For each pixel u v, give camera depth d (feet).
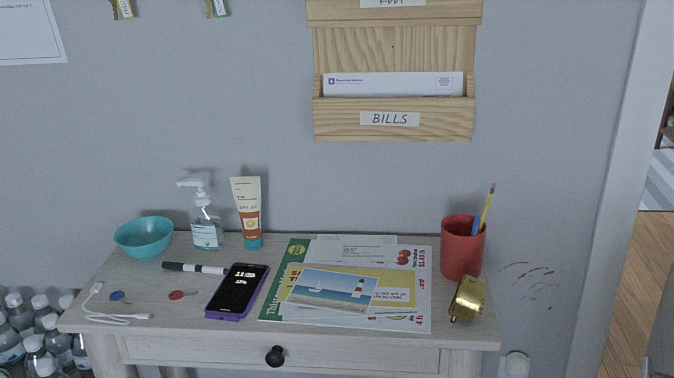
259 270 3.421
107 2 3.269
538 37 3.117
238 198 3.530
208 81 3.439
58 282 4.358
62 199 3.975
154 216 3.772
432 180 3.607
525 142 3.420
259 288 3.285
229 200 3.838
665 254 7.833
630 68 3.106
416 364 3.146
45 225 4.102
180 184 3.504
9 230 4.158
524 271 3.871
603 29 3.063
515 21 3.089
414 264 3.455
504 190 3.590
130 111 3.590
